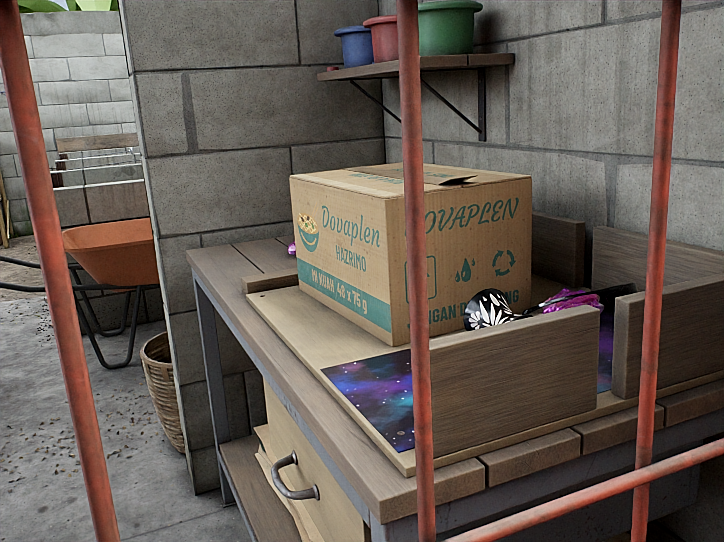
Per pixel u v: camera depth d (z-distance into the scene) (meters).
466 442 0.645
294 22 1.706
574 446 0.683
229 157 1.714
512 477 0.657
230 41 1.651
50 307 0.130
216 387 1.744
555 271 1.170
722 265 0.852
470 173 1.041
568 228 1.119
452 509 0.644
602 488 0.200
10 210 6.079
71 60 6.014
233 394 1.866
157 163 1.643
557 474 0.694
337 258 1.038
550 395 0.678
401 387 0.790
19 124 0.119
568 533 0.798
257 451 1.731
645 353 0.204
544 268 1.198
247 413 1.898
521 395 0.661
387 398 0.764
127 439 2.238
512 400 0.658
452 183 0.943
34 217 0.124
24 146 0.120
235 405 1.876
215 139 1.688
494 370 0.639
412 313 0.165
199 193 1.702
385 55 1.434
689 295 0.731
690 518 1.052
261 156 1.748
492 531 0.185
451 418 0.631
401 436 0.677
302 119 1.772
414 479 0.623
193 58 1.624
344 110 1.816
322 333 0.991
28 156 0.121
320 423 0.742
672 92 0.182
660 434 0.748
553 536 0.789
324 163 1.824
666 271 0.938
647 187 1.025
